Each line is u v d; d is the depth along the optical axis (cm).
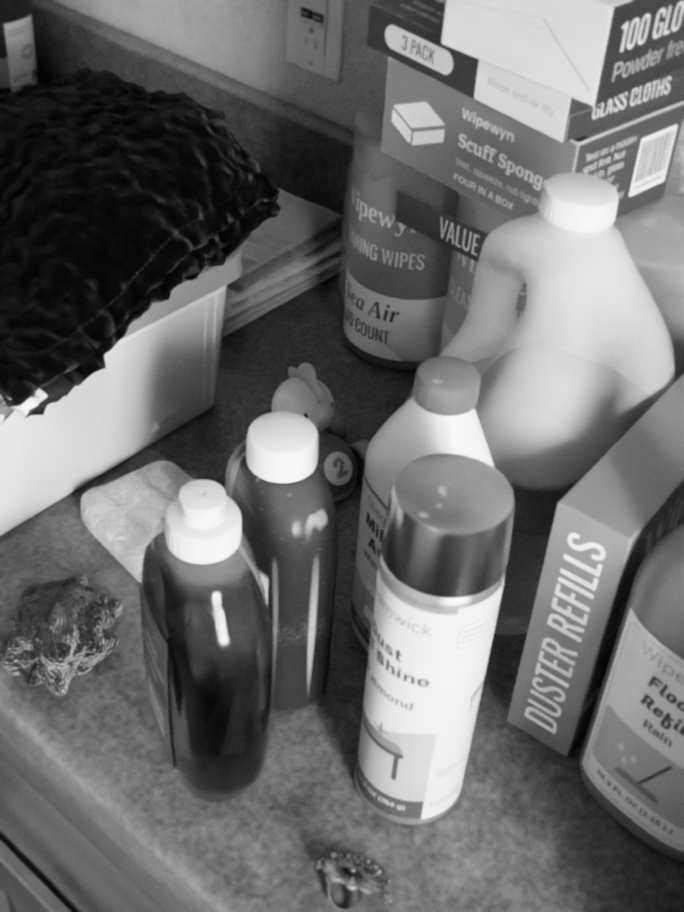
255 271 110.5
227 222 87.1
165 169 84.4
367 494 74.1
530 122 78.3
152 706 71.7
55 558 86.9
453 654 62.0
